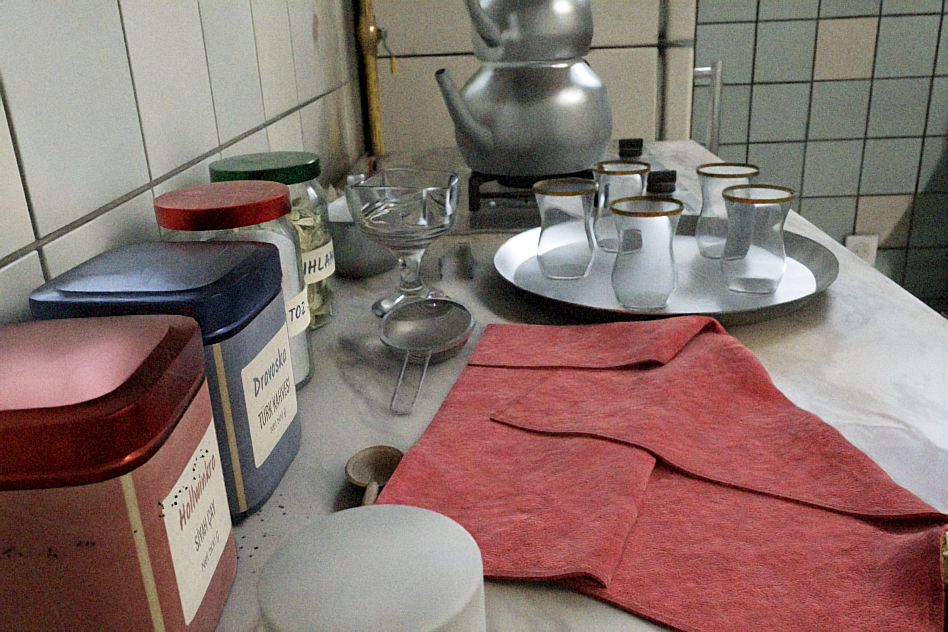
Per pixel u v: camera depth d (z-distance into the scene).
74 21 0.485
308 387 0.564
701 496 0.418
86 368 0.300
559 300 0.642
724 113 2.120
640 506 0.404
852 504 0.401
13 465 0.266
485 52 0.961
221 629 0.345
